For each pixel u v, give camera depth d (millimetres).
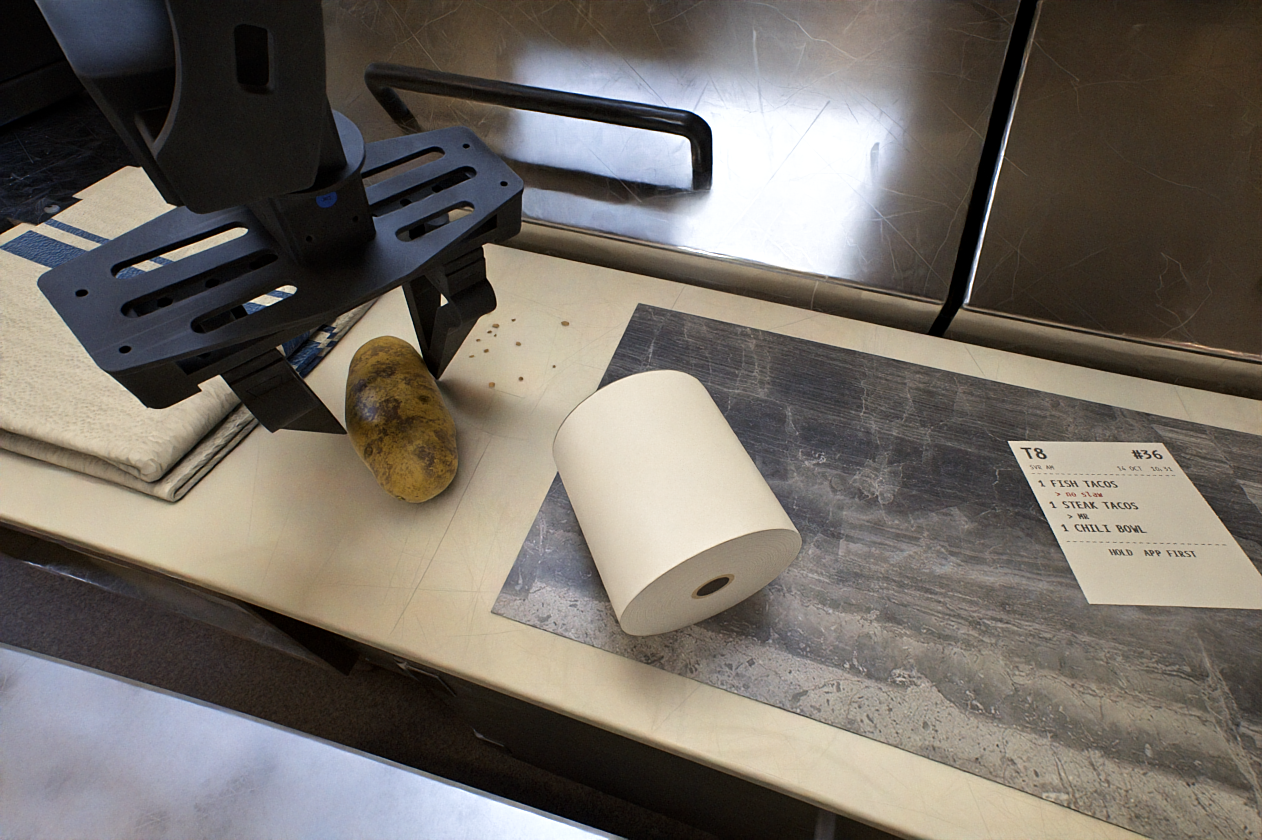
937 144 348
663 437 204
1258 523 268
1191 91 332
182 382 185
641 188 372
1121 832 197
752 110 369
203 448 278
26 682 190
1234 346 310
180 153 131
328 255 195
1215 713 219
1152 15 341
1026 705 219
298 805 170
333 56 422
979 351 336
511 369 323
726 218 361
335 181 167
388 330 341
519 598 242
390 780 174
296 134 141
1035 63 347
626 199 373
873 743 211
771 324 348
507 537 260
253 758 177
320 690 1084
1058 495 274
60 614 1169
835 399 311
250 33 139
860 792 202
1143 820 199
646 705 218
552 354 330
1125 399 314
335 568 250
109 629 1151
